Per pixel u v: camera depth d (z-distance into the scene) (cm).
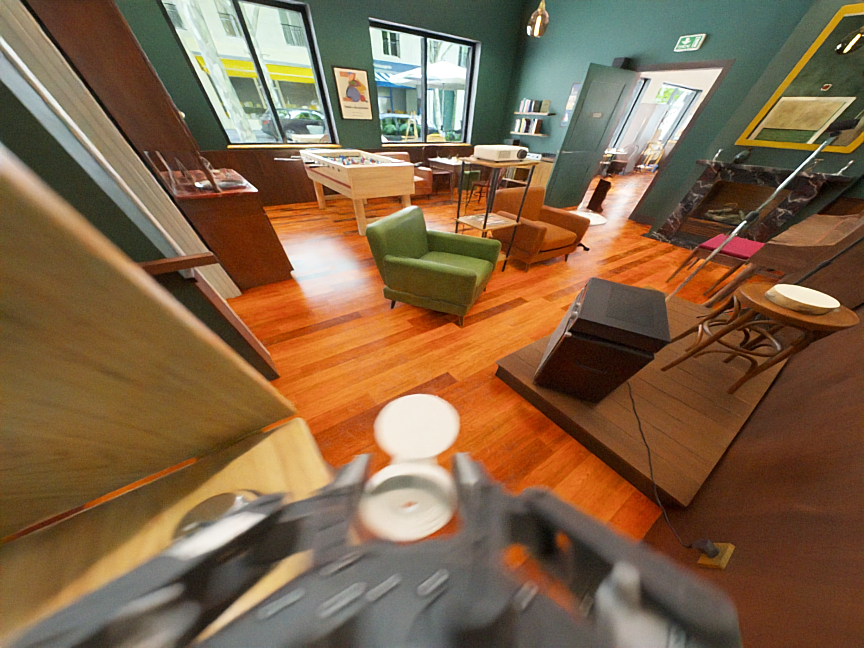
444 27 381.1
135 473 32.5
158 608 5.5
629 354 100.4
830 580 48.8
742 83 297.8
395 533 13.0
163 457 33.0
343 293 230.0
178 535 27.6
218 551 7.1
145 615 5.3
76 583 27.1
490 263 206.3
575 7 371.4
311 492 34.4
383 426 14.4
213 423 32.8
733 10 280.6
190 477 35.2
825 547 54.4
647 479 106.6
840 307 112.2
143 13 254.2
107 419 23.9
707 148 340.7
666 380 146.6
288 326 192.6
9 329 15.2
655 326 98.6
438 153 495.7
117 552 29.1
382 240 167.0
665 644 5.4
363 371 162.6
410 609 5.5
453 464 14.2
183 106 305.2
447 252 220.1
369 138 426.7
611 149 729.1
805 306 106.0
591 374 116.7
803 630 45.1
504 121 527.1
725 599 5.8
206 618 6.8
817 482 70.0
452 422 14.8
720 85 309.8
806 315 106.3
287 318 199.7
